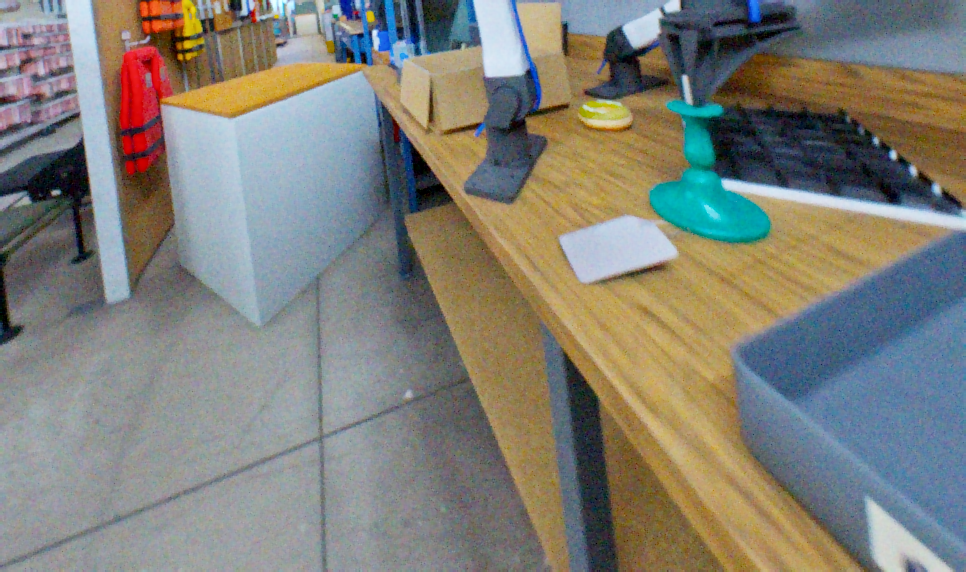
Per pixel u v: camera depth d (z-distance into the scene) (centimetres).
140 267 159.2
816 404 21.5
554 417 41.7
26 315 144.7
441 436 89.4
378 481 82.5
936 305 25.7
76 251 183.2
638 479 62.7
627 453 66.2
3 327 134.5
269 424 96.5
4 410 108.5
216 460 90.0
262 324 126.2
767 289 29.6
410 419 93.8
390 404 97.7
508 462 67.6
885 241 32.8
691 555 54.0
